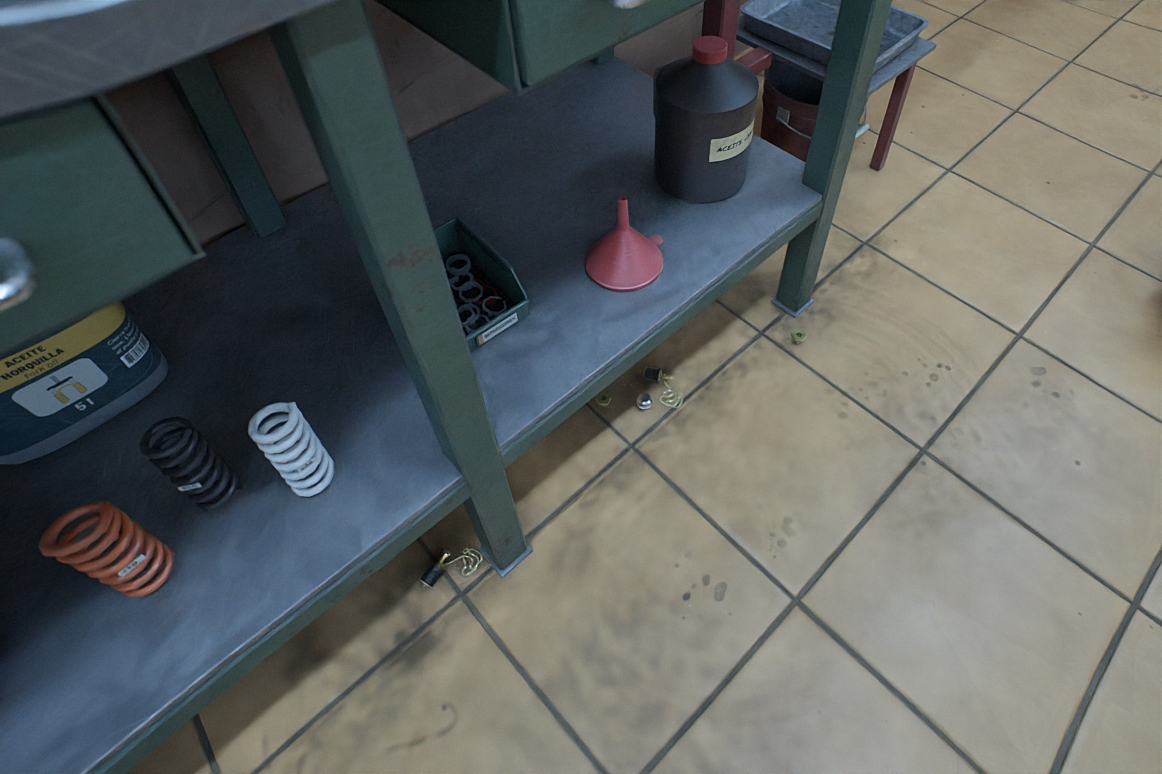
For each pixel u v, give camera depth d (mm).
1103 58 1960
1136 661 953
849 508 1100
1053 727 902
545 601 1013
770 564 1044
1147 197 1572
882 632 978
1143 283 1401
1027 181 1611
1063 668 944
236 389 899
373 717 914
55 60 328
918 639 971
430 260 585
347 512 789
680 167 1080
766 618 994
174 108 962
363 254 578
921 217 1535
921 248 1473
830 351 1300
